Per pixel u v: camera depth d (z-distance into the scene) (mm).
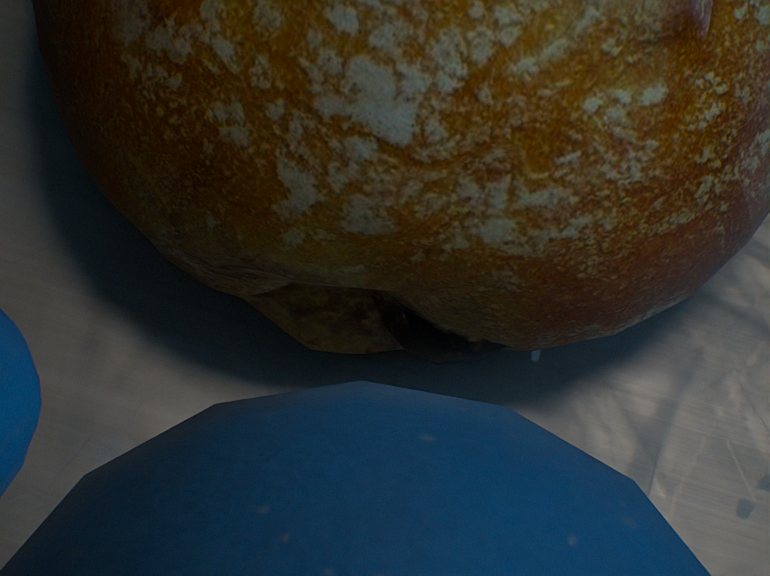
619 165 233
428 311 254
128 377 277
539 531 54
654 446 277
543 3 225
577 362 279
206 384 277
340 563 52
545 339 257
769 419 278
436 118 227
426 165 230
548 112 228
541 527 54
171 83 234
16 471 164
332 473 55
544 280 241
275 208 238
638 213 238
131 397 276
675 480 276
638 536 57
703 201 243
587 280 243
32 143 282
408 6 224
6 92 283
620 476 60
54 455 275
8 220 280
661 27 229
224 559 53
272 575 52
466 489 55
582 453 60
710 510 276
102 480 58
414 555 53
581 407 278
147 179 245
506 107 227
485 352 262
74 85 246
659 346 279
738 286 281
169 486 56
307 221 238
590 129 230
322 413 57
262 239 242
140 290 279
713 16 235
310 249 241
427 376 278
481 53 225
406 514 53
